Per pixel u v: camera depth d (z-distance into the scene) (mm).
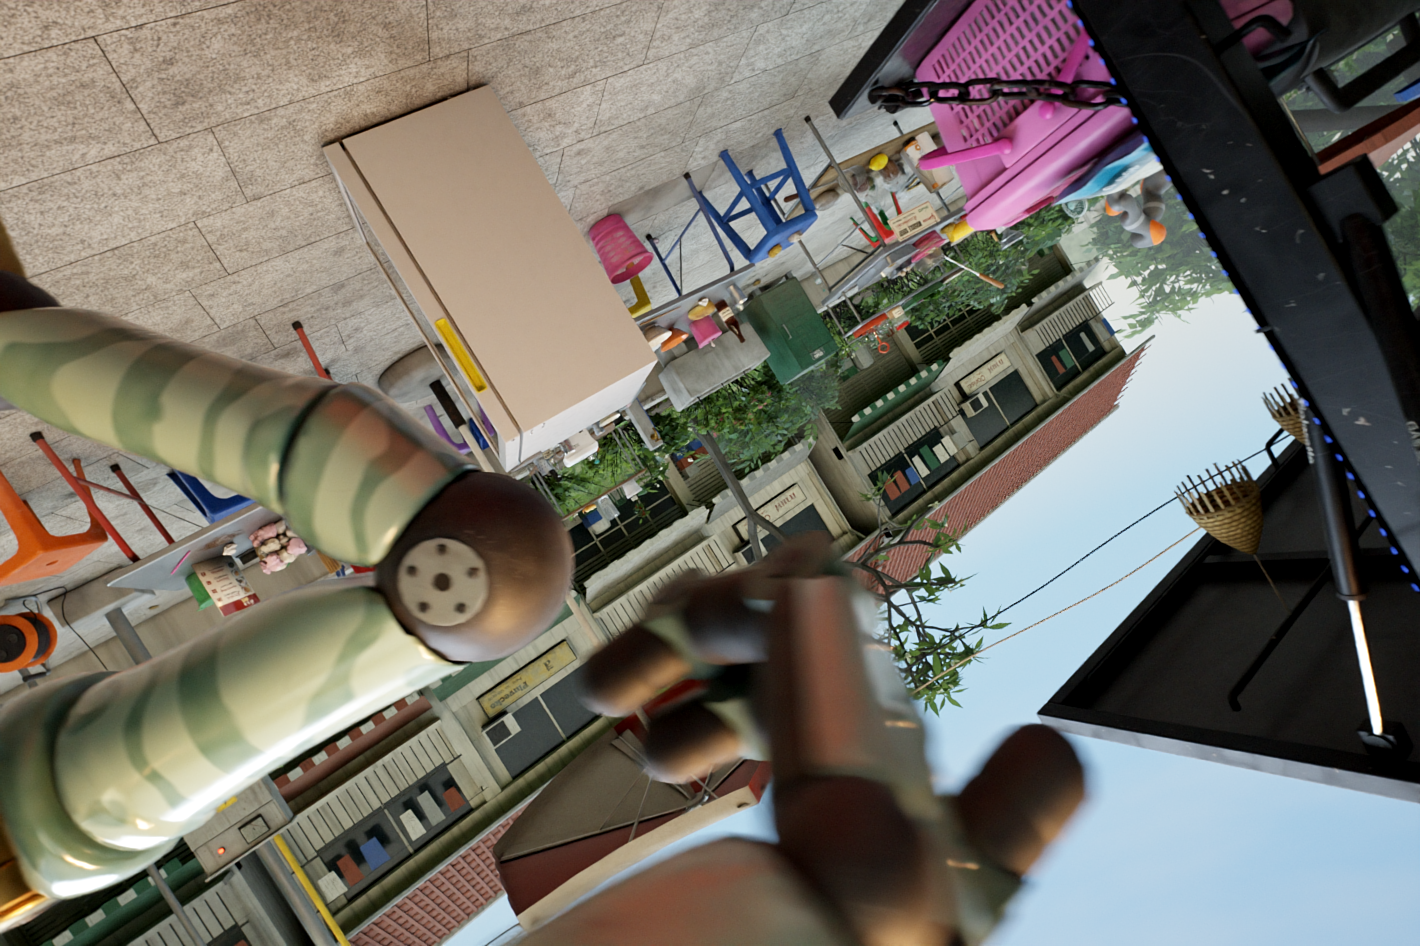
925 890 54
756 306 6943
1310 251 526
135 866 284
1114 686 1097
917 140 3890
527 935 50
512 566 258
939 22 756
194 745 263
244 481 266
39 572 2446
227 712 262
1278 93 775
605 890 53
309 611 262
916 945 54
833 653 75
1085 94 698
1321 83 804
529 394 1837
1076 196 740
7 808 257
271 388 269
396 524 256
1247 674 907
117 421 266
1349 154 7159
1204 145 545
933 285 4115
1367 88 837
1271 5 670
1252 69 527
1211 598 1170
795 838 57
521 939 50
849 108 846
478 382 1820
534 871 3377
